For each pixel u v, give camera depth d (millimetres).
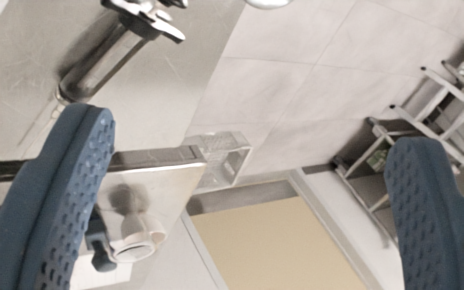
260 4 185
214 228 2150
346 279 2150
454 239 63
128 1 245
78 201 72
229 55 1492
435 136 2335
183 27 287
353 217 2461
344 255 2289
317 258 2217
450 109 2736
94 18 244
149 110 352
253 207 2382
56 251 59
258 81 1703
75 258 69
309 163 2687
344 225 2371
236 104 1781
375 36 1751
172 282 1676
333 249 2317
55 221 60
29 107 283
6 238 54
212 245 2051
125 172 420
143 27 233
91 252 560
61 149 70
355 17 1576
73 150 71
